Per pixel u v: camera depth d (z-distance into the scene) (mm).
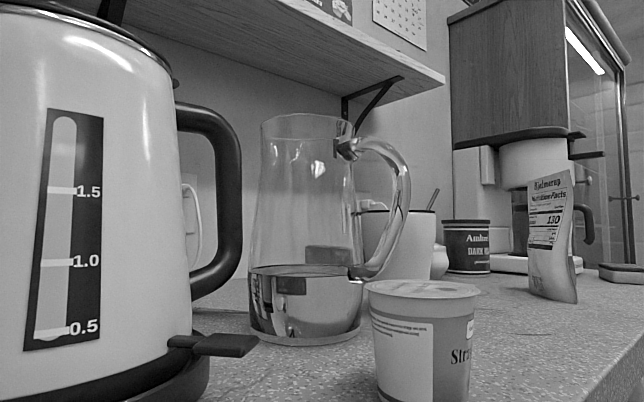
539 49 1099
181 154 662
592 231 775
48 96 168
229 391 220
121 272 177
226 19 591
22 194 157
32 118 164
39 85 167
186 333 220
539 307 464
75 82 175
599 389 241
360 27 1015
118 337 171
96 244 169
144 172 196
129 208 185
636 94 2329
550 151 784
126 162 187
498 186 926
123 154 187
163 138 215
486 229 761
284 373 249
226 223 306
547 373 251
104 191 176
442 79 847
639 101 2316
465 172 895
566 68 1046
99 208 173
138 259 185
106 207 176
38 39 171
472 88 1259
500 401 210
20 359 147
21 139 161
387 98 948
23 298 151
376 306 206
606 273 711
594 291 588
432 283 234
